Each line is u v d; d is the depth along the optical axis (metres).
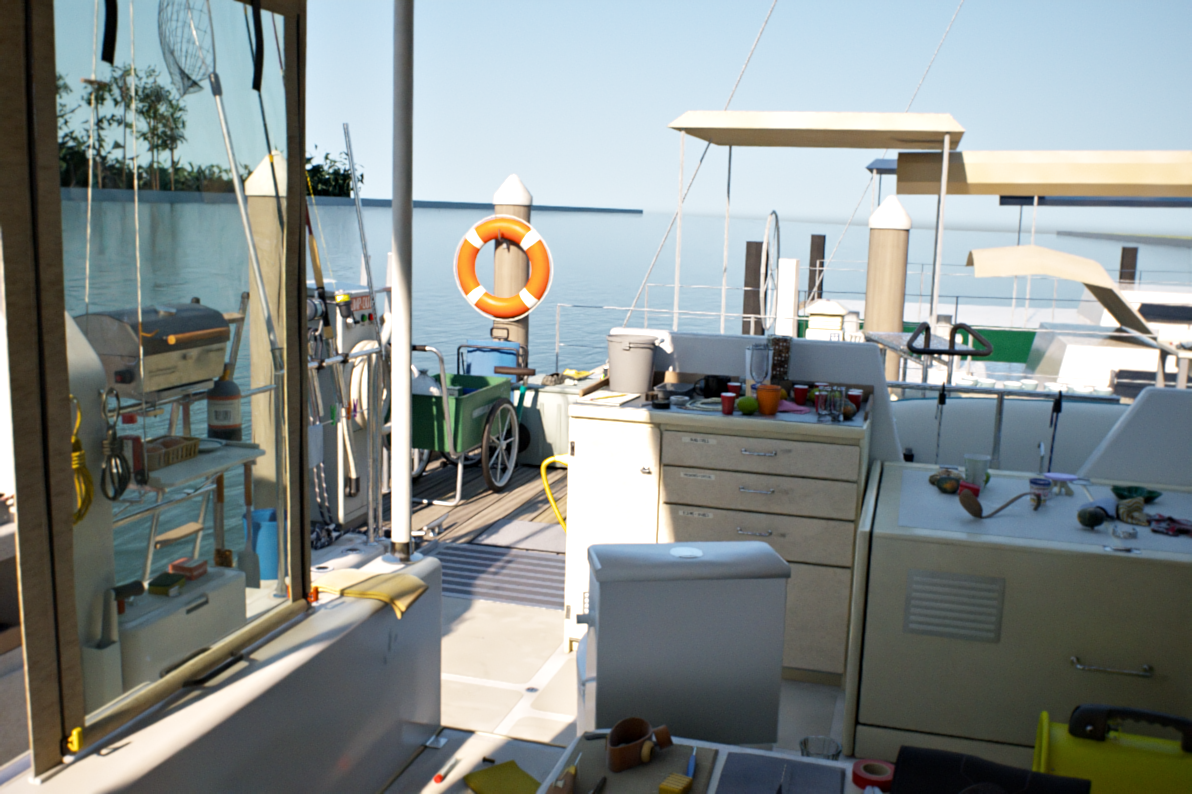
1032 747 2.995
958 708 3.031
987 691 3.003
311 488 5.116
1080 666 2.882
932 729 3.059
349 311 4.123
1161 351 5.902
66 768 1.343
